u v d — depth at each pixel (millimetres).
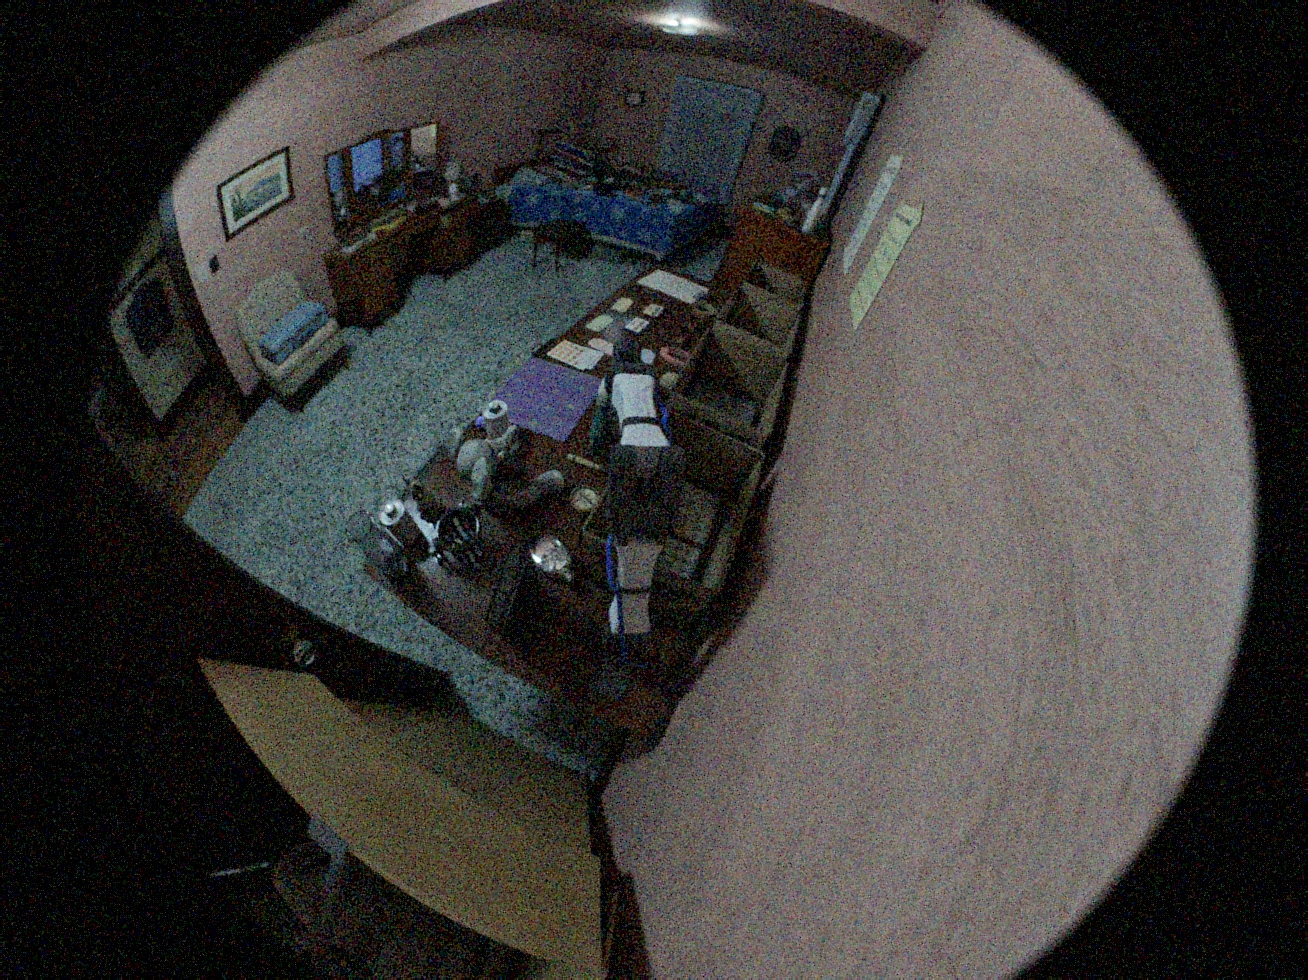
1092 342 92
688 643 779
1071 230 89
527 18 899
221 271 689
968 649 144
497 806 453
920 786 120
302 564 1224
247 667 221
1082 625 77
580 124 3006
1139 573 53
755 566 672
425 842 208
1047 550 113
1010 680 106
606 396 812
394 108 1054
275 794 291
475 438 934
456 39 827
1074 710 63
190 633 173
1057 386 123
